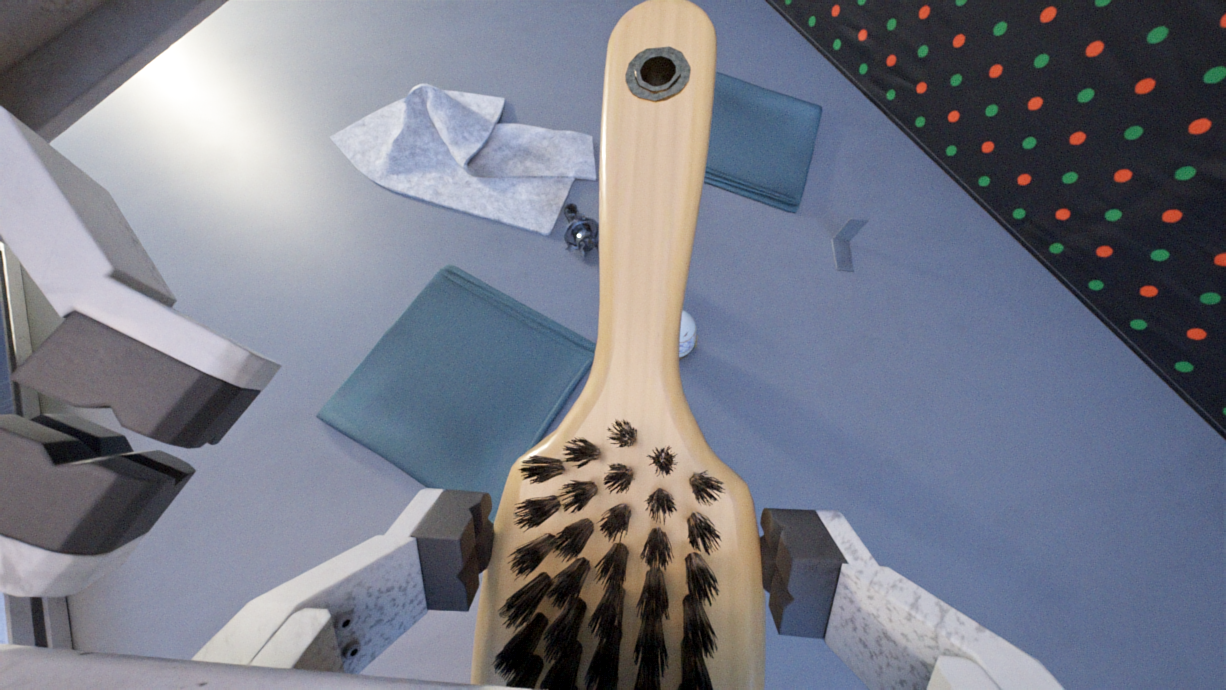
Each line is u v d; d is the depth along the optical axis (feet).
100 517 0.165
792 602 0.254
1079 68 1.453
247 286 1.486
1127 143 1.433
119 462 0.176
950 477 1.413
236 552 1.188
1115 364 1.622
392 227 1.617
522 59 2.013
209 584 1.156
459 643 1.147
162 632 1.110
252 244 1.548
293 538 1.210
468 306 1.494
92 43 0.224
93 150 1.649
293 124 1.768
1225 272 1.373
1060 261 1.721
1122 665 1.242
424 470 1.275
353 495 1.263
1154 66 1.318
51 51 0.217
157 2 0.238
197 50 1.884
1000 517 1.376
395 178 1.686
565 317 1.529
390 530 0.263
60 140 1.656
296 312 1.463
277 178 1.662
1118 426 1.526
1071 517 1.392
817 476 1.382
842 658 0.249
